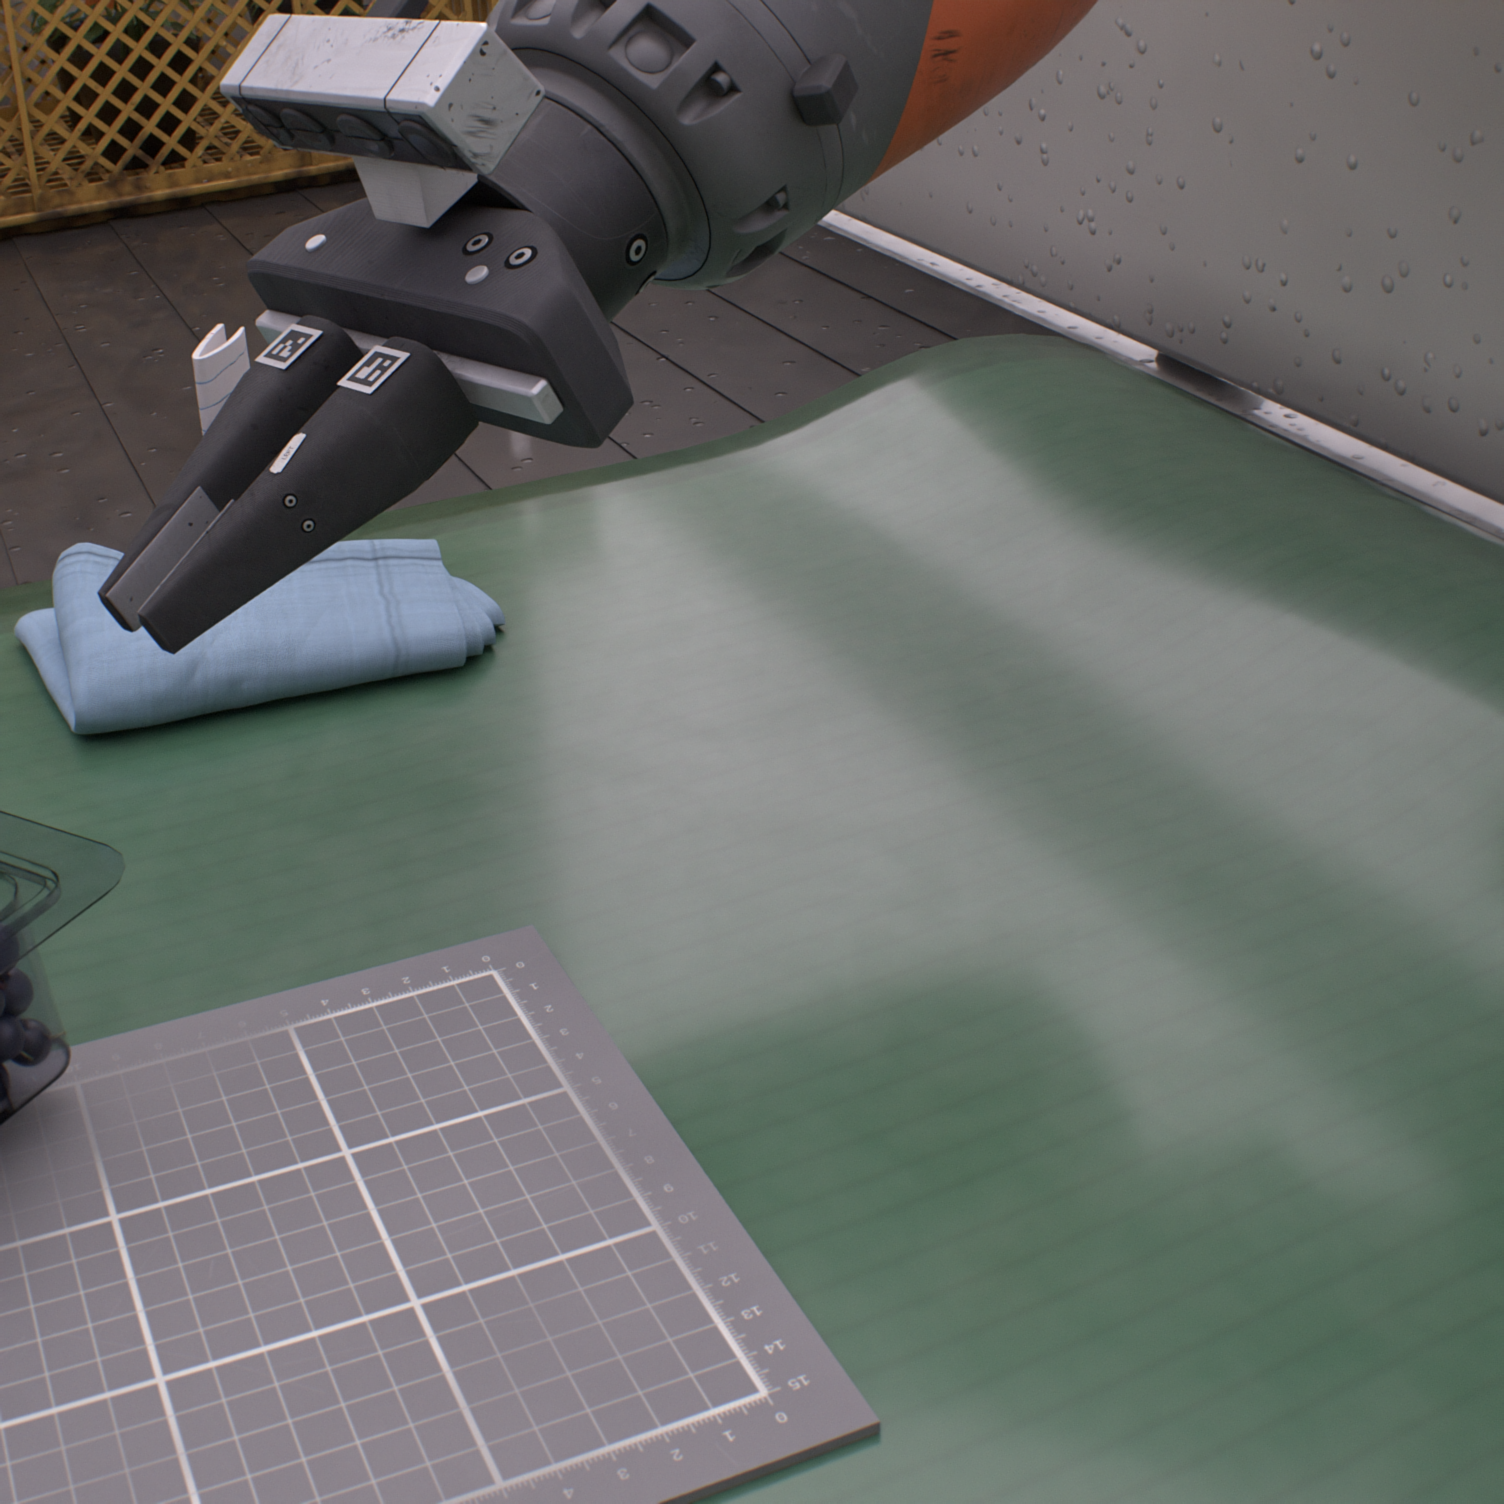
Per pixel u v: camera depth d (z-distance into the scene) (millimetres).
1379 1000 453
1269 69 764
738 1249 396
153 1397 368
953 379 805
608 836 550
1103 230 893
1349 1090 426
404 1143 433
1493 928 469
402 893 531
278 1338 381
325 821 568
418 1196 417
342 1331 382
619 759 589
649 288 1039
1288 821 524
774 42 504
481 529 755
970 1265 390
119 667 619
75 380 971
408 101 451
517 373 472
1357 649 576
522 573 715
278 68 496
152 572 486
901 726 593
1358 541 635
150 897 537
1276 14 754
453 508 776
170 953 512
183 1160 432
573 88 510
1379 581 605
